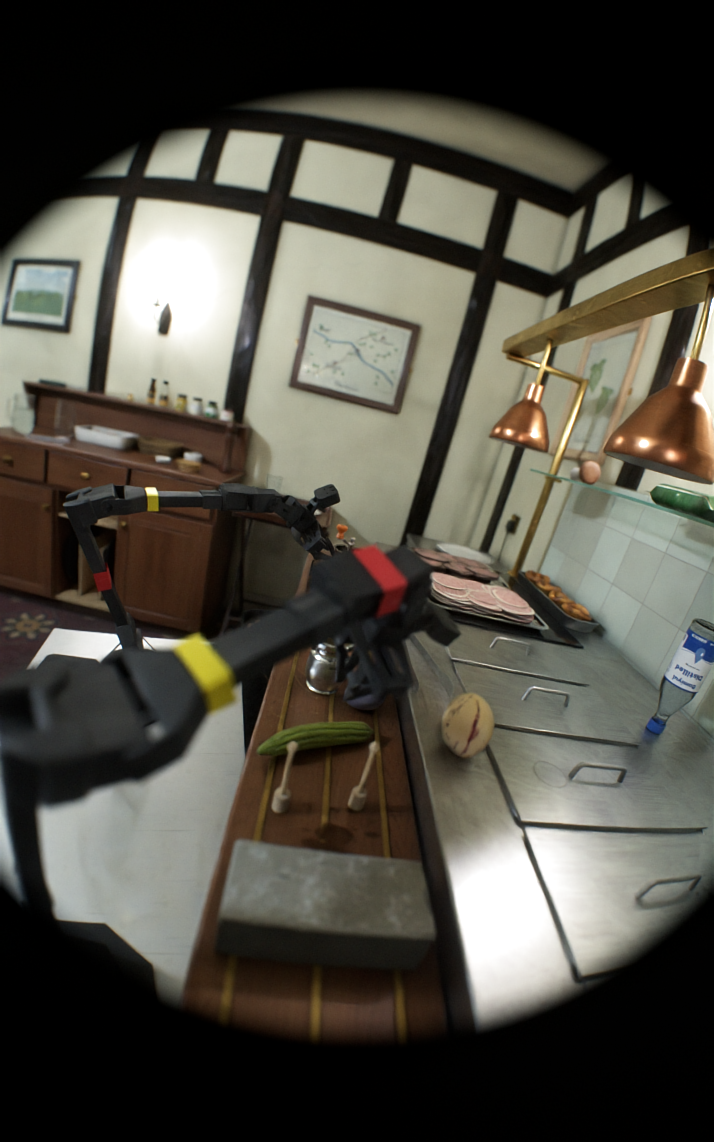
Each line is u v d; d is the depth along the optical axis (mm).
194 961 324
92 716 248
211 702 291
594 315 833
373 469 2418
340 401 2290
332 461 2396
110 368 2184
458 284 2103
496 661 872
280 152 1841
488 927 353
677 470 665
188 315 2114
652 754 683
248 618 1690
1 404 2210
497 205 1957
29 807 230
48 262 1951
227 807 680
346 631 529
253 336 2155
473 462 2420
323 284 2089
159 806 644
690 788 608
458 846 437
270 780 549
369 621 490
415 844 510
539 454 1904
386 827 523
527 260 2063
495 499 2318
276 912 335
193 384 2234
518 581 1542
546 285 2097
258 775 555
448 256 2045
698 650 681
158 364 2191
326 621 352
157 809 637
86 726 239
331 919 341
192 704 271
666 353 1145
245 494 802
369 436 2356
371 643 487
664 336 1173
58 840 534
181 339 2154
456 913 362
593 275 1664
